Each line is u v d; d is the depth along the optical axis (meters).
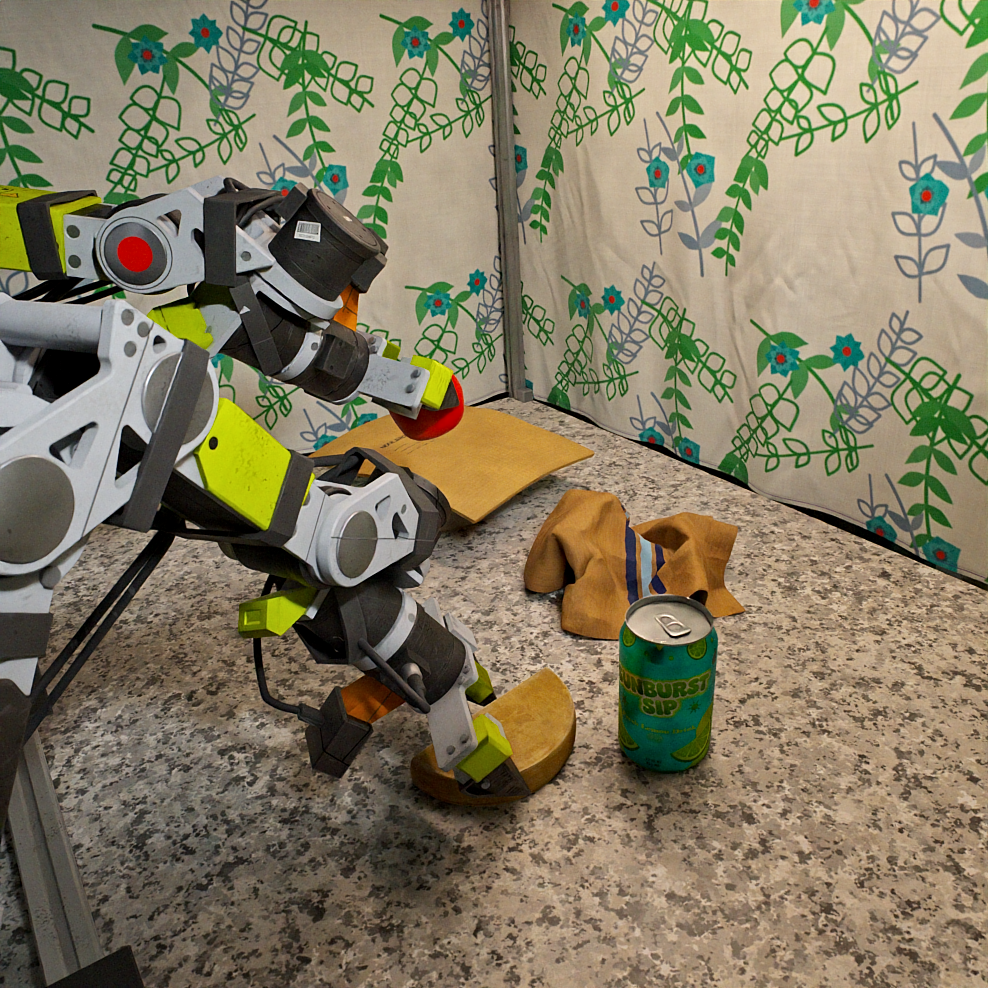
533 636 0.758
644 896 0.510
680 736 0.579
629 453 1.106
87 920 0.481
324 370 0.568
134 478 0.320
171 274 0.503
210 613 0.822
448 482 0.893
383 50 1.044
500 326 1.298
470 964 0.477
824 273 0.839
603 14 0.964
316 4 0.984
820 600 0.780
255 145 0.999
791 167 0.823
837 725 0.632
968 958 0.458
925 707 0.643
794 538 0.885
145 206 0.485
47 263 0.500
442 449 0.959
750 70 0.831
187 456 0.355
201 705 0.697
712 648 0.562
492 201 1.211
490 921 0.501
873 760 0.598
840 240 0.816
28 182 0.874
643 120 0.974
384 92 1.063
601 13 0.966
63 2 0.844
